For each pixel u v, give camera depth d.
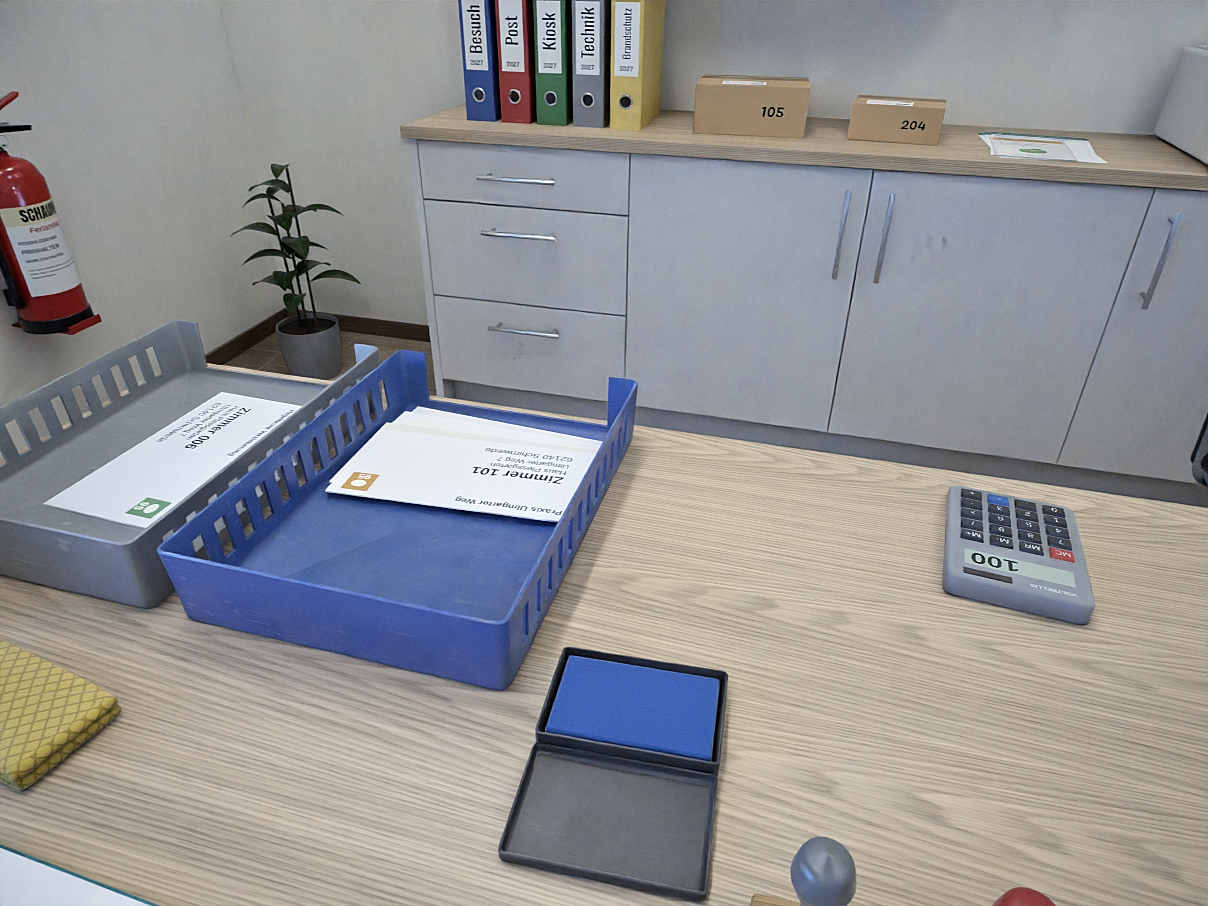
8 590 0.597
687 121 2.053
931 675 0.533
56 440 0.758
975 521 0.652
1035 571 0.597
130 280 2.247
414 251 2.659
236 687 0.519
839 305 1.910
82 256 2.090
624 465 0.753
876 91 2.059
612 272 2.025
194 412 0.823
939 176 1.712
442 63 2.323
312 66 2.434
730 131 1.886
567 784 0.457
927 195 1.737
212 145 2.467
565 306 2.109
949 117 2.044
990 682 0.529
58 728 0.469
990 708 0.510
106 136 2.106
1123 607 0.592
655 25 1.949
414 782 0.460
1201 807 0.451
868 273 1.854
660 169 1.864
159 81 2.242
